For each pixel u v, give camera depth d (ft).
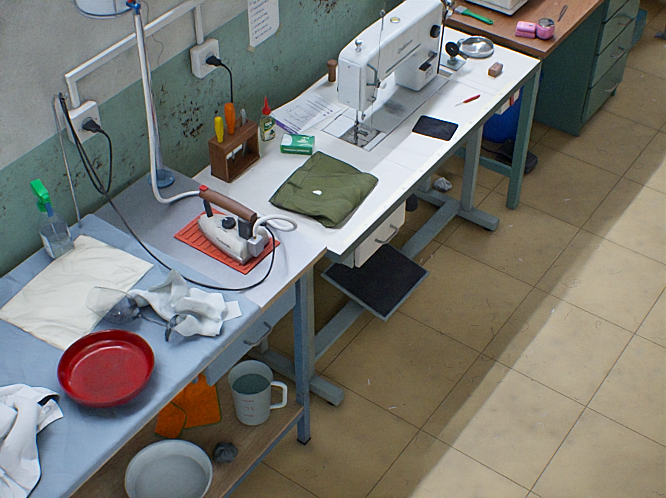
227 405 10.125
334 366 11.357
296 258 8.655
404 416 10.849
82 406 7.435
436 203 13.301
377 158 10.090
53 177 8.701
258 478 10.269
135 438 9.826
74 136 8.245
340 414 10.866
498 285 12.306
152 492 9.372
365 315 11.933
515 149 12.719
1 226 8.419
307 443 10.587
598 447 10.562
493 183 13.738
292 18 10.776
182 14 9.174
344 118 10.579
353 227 9.333
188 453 9.643
